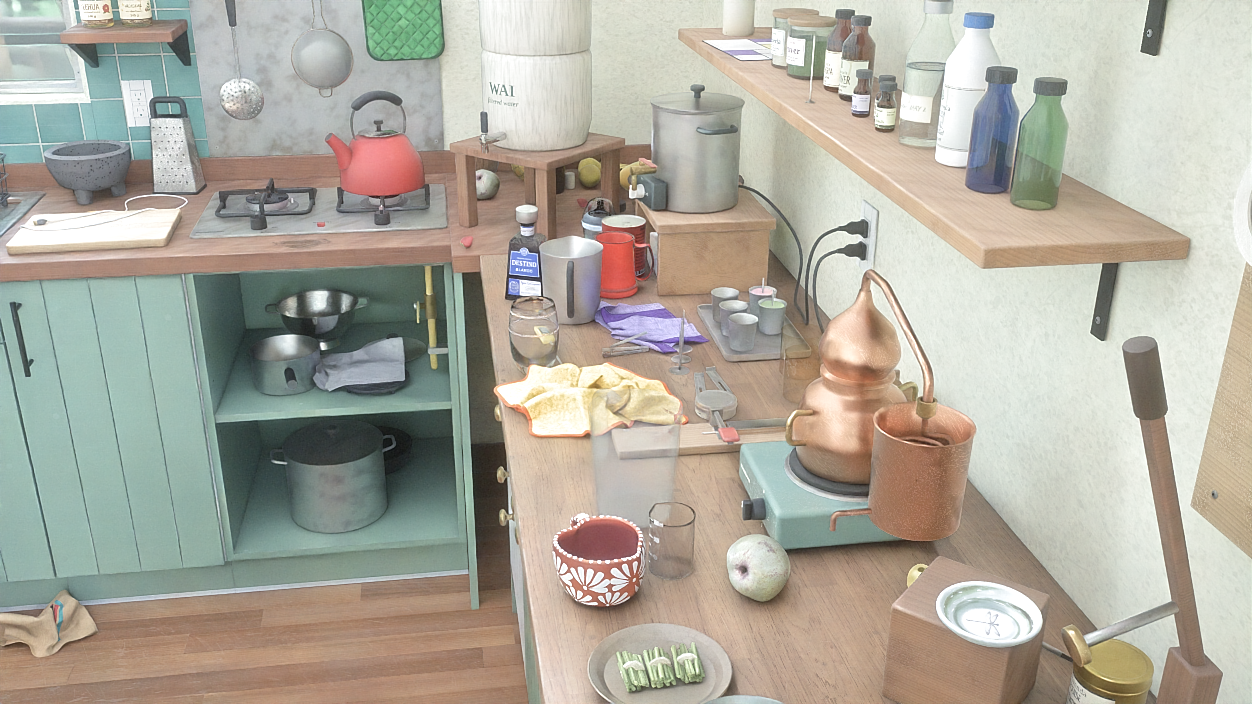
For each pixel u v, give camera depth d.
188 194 2.891
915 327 1.780
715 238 2.237
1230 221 1.055
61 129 2.915
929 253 1.713
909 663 1.167
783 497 1.446
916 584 1.190
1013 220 1.154
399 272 3.163
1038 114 1.381
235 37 2.833
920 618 1.142
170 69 2.899
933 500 1.239
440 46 2.916
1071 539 1.361
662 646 1.267
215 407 2.693
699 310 2.161
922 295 1.747
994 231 1.120
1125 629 0.960
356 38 2.936
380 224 2.650
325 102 2.985
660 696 1.193
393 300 3.192
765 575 1.315
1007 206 1.199
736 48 2.111
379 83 2.988
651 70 3.089
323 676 2.615
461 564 2.974
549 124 2.496
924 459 1.220
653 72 3.092
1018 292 1.454
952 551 1.451
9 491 2.640
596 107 3.105
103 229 2.566
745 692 1.207
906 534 1.261
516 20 2.410
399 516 2.974
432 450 3.299
